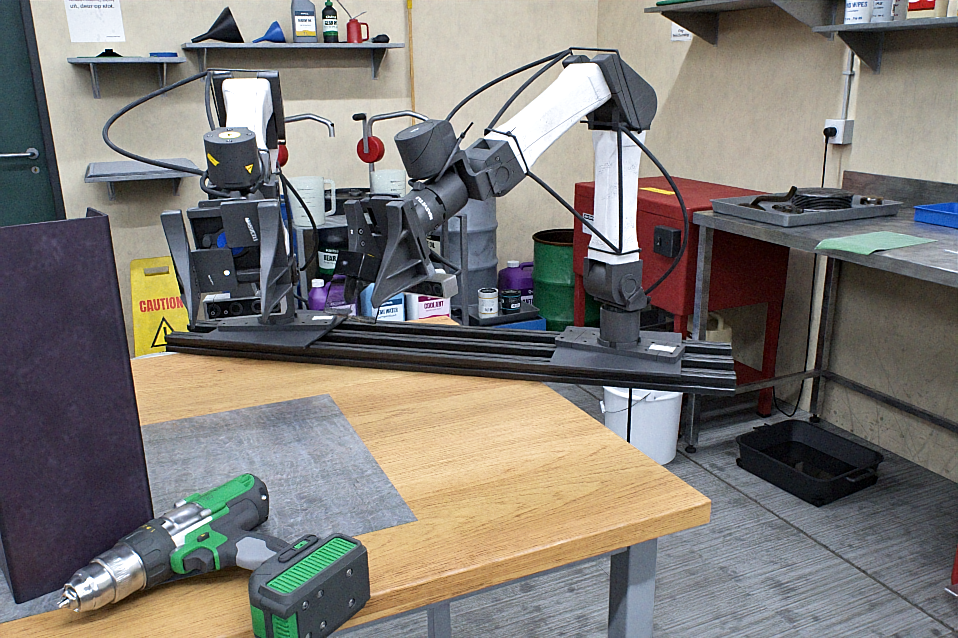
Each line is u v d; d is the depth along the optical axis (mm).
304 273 3264
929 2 2378
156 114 3532
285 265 866
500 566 790
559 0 4179
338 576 677
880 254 2058
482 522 852
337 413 1130
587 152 4490
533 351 1297
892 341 2873
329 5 3566
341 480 943
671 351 1225
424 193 980
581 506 881
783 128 3208
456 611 2101
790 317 3309
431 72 3997
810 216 2439
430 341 1338
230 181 891
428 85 4008
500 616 2079
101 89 3418
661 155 3951
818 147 3060
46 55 3303
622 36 4115
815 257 3023
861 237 2254
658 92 3906
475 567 777
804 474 2572
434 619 1677
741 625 2033
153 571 723
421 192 981
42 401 702
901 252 2072
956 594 2050
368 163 3663
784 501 2615
